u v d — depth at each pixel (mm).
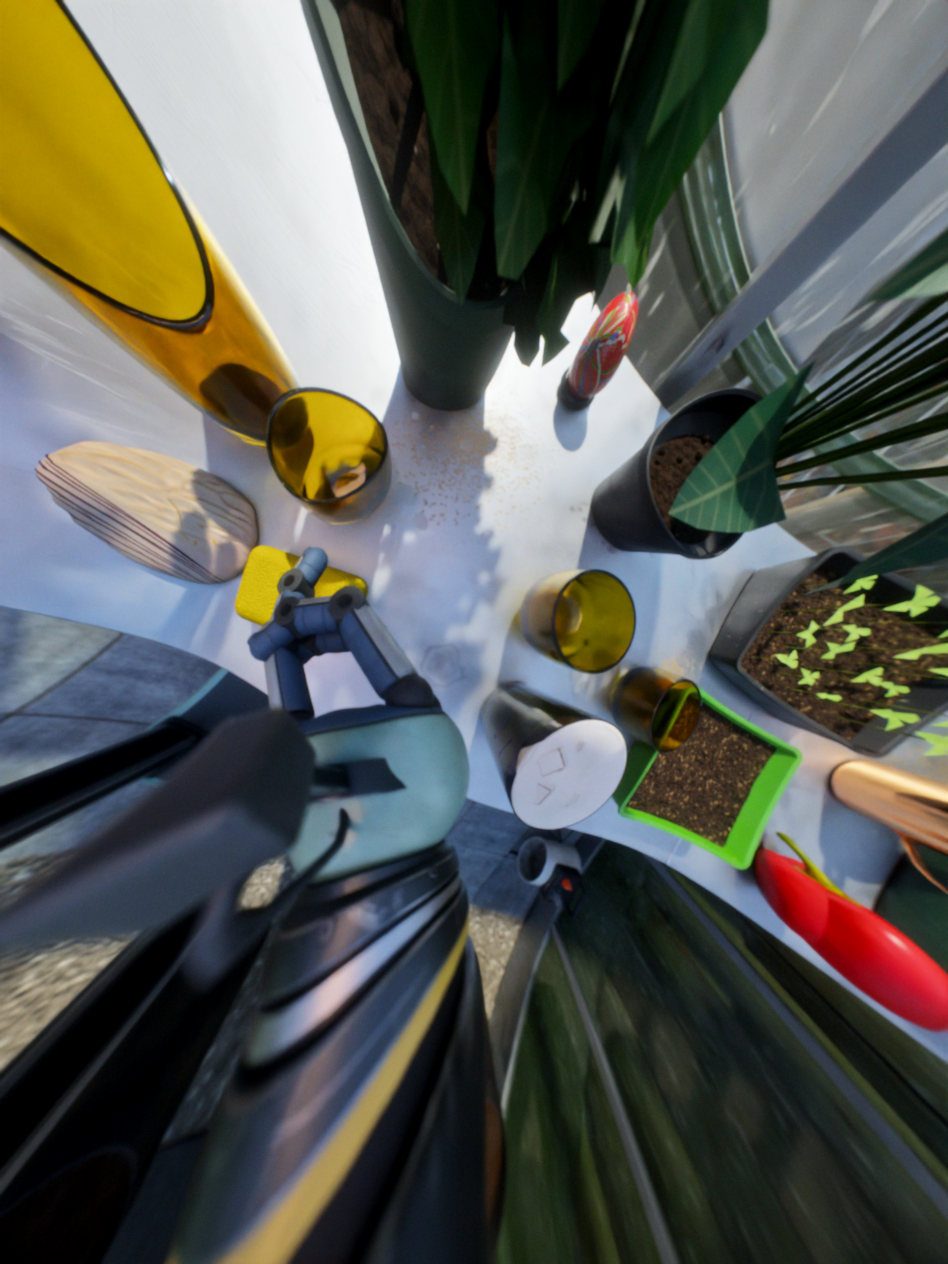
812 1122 945
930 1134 875
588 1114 1235
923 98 219
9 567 209
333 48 144
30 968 988
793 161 383
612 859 1367
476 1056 76
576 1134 1241
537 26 102
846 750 432
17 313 202
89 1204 860
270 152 216
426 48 99
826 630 343
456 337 165
